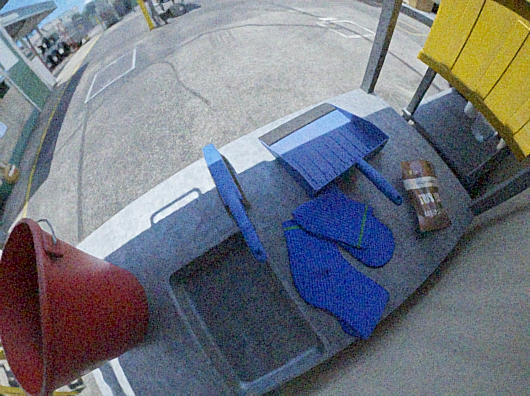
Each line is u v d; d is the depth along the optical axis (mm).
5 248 141
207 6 1873
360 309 308
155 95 968
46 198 807
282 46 1046
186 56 1133
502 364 64
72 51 3427
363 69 903
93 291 204
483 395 56
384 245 349
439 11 226
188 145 773
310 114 486
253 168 442
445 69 334
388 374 195
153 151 788
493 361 77
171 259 382
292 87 857
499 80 203
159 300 352
